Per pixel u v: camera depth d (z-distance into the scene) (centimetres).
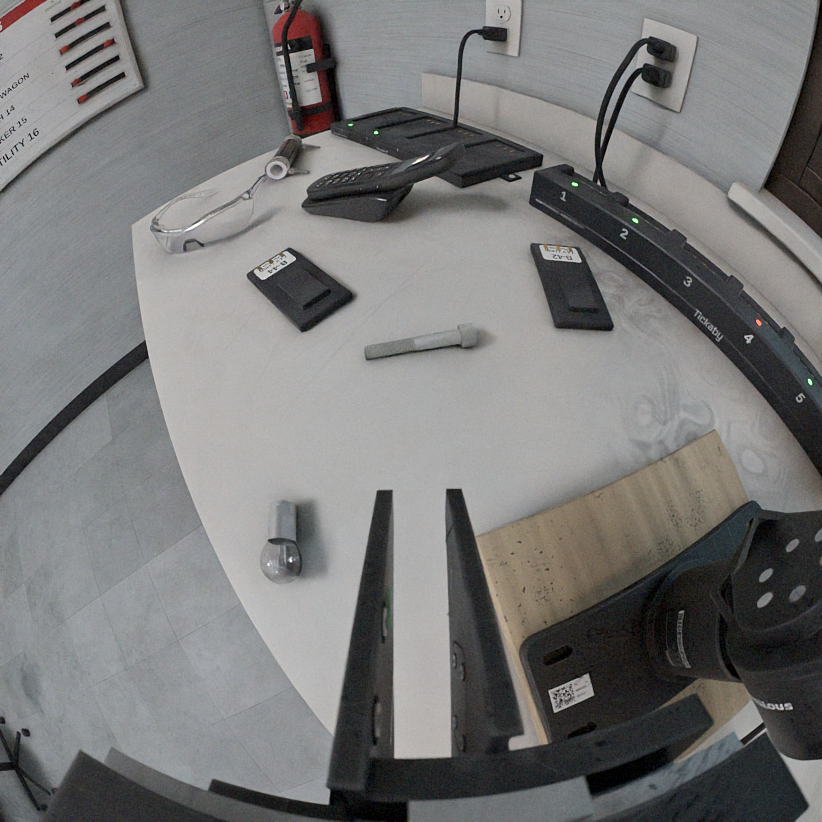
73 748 51.1
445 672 15.2
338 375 24.3
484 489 20.1
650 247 25.4
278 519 17.9
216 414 23.3
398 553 18.5
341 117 82.3
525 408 22.4
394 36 47.4
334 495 20.3
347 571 18.1
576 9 22.6
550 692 12.6
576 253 28.8
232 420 23.0
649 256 26.1
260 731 73.1
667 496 17.8
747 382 22.6
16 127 36.9
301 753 70.0
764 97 13.7
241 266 31.3
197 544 103.8
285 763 67.6
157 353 26.6
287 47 54.0
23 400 101.7
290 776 65.1
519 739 12.8
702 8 10.8
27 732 43.7
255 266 31.1
